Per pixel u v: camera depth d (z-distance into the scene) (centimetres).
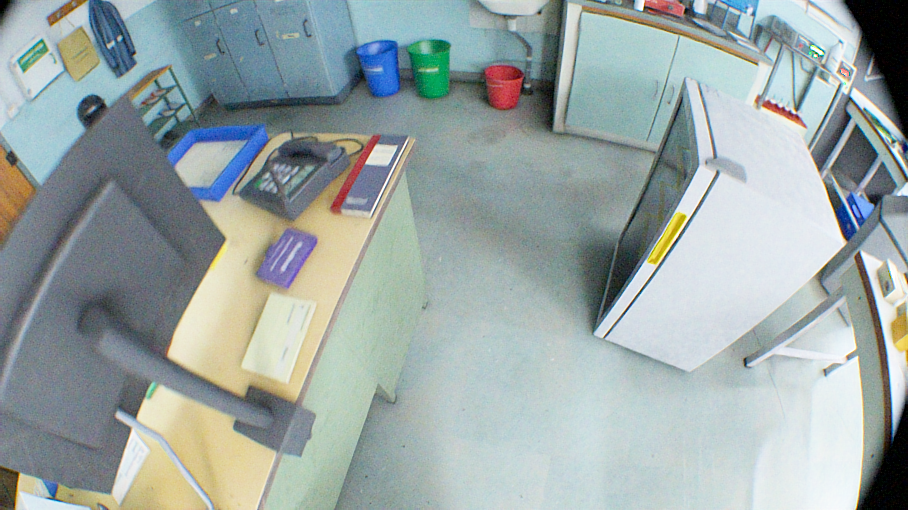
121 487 39.0
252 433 45.1
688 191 61.2
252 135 86.9
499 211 164.0
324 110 232.8
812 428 81.9
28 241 20.1
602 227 153.6
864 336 42.7
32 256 20.8
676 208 66.3
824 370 93.1
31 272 20.8
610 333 118.3
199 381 31.6
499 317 135.1
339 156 72.1
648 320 101.3
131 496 38.6
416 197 173.7
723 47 109.6
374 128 211.4
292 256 61.5
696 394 106.2
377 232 76.2
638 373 115.4
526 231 156.2
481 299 140.1
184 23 180.9
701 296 80.6
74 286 25.1
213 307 59.0
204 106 272.1
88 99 141.8
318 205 70.0
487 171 179.7
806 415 86.3
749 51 101.1
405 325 112.1
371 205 66.1
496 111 210.8
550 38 188.9
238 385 50.3
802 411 88.1
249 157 81.6
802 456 77.2
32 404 18.8
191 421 47.0
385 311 90.9
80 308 26.1
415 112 217.3
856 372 84.9
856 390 80.0
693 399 105.5
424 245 157.2
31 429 19.2
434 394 121.2
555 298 136.8
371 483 105.1
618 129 175.4
